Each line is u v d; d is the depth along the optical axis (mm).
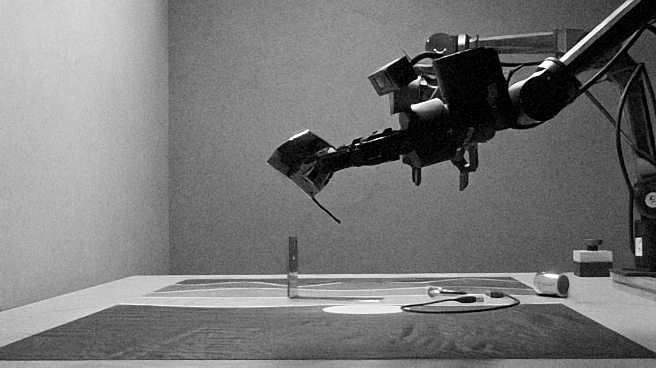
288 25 2806
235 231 2796
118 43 2307
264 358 985
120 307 1522
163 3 2776
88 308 1521
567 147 2746
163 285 1972
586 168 2741
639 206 1687
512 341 1089
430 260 2759
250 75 2808
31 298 1728
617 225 2731
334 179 2784
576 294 1670
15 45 1670
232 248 2795
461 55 1157
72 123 1965
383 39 2788
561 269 2736
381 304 1525
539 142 2751
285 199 2790
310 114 2794
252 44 2811
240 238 2795
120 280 2128
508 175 2754
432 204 2764
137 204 2461
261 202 2794
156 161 2668
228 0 2820
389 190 2773
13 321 1351
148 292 1807
